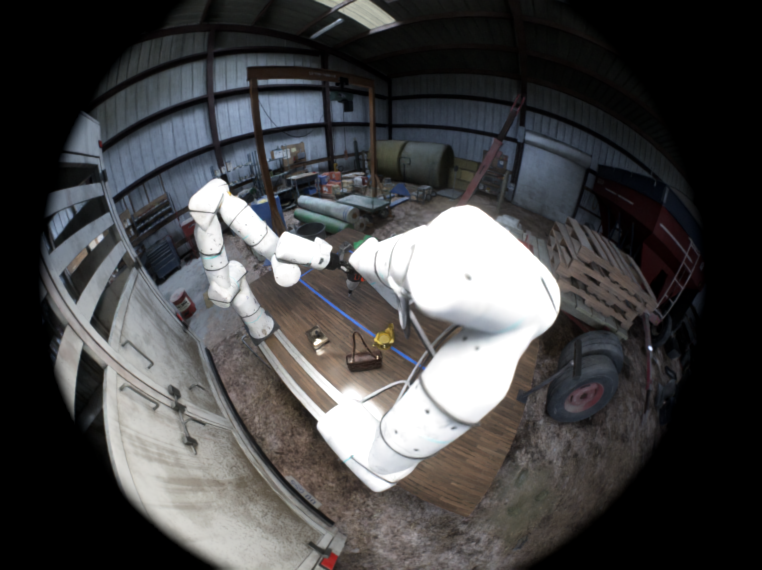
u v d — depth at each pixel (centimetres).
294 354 83.3
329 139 535.3
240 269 72.6
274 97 336.9
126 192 143.7
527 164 450.9
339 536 30.5
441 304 12.8
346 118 557.8
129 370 23.5
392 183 682.4
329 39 282.8
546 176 422.0
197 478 18.2
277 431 112.7
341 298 117.8
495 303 11.8
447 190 598.0
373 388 74.8
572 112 224.8
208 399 74.9
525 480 55.0
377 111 637.4
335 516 57.8
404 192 519.9
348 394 72.6
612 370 51.8
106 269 27.1
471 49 246.6
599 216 324.9
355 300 116.3
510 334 15.3
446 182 638.4
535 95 286.1
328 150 574.2
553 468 51.5
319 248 69.2
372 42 309.0
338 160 629.4
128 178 135.1
